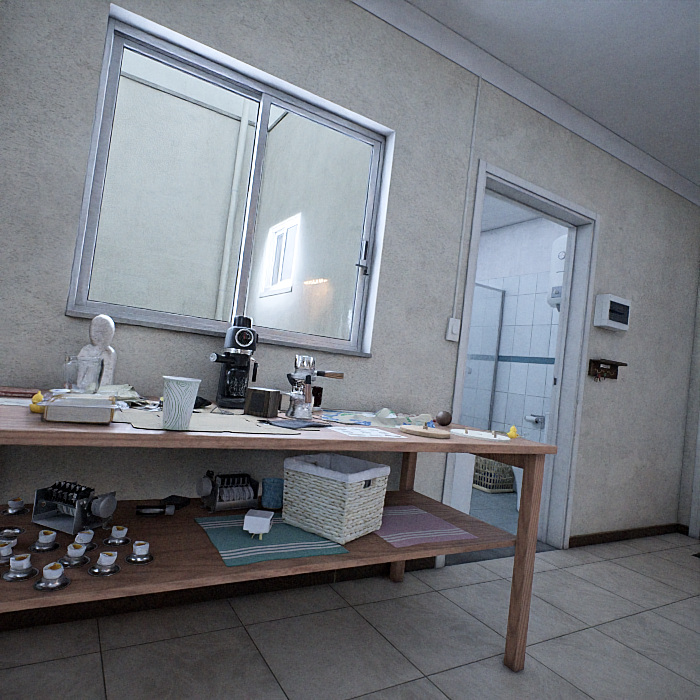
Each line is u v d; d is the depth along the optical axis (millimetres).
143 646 1473
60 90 1509
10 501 1322
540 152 2703
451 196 2366
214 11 1749
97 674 1326
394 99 2175
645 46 2200
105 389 1352
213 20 1748
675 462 3579
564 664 1652
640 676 1634
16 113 1452
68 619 1549
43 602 925
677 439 3585
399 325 2219
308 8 1943
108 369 1470
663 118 2732
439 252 2335
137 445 936
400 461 2242
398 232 2204
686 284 3599
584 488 2995
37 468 1503
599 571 2588
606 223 3048
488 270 4984
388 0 2095
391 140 2202
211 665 1422
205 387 1766
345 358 2074
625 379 3204
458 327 2389
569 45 2252
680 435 3608
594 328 3009
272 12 1864
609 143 3012
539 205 2788
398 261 2208
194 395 1026
